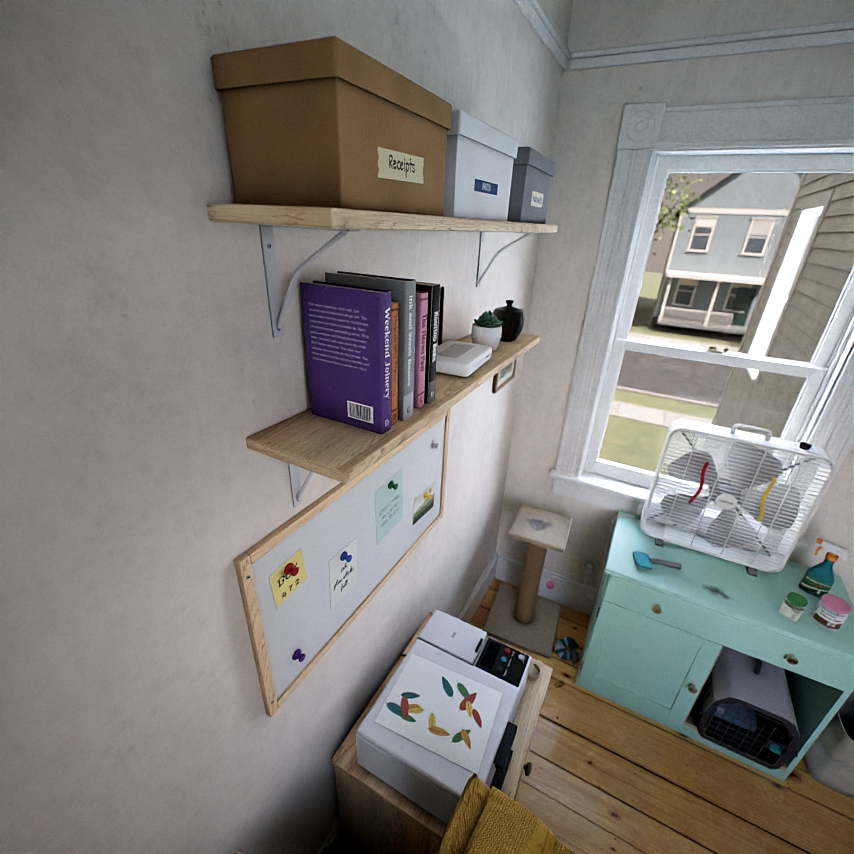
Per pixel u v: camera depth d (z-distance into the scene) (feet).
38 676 1.611
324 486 2.909
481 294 4.540
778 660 4.951
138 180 1.506
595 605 6.929
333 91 1.415
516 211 3.224
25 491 1.435
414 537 4.451
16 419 1.368
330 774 4.120
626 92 4.917
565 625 7.630
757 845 4.985
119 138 1.428
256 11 1.726
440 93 2.990
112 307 1.530
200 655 2.295
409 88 1.718
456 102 3.199
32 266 1.313
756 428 5.175
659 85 4.764
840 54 4.086
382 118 1.641
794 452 4.956
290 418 2.422
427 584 5.272
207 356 1.905
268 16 1.775
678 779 5.552
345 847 4.118
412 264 3.206
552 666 6.905
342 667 3.797
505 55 3.707
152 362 1.700
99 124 1.372
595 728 6.075
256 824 3.183
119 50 1.372
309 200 1.609
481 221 2.550
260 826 3.239
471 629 4.477
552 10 4.372
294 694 3.210
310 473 2.496
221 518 2.196
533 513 7.001
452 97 3.135
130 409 1.670
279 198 1.665
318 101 1.450
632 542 6.081
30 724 1.627
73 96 1.301
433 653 4.208
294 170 1.590
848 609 4.731
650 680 5.920
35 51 1.207
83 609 1.697
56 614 1.613
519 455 7.343
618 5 4.678
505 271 5.017
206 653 2.330
